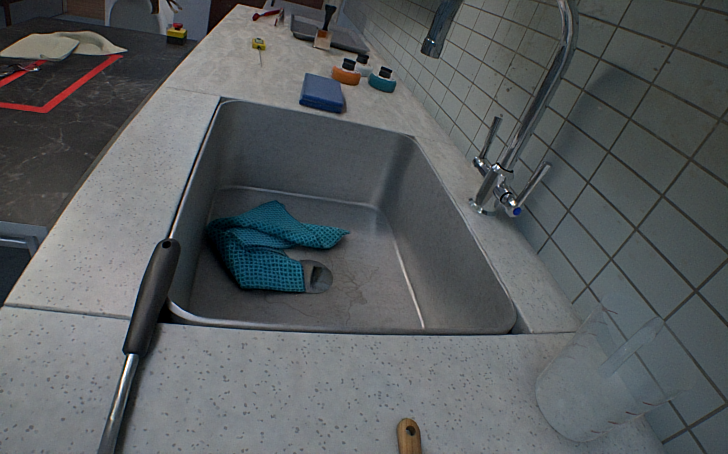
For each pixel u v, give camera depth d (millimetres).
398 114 855
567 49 433
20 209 491
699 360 299
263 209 696
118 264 298
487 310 469
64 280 265
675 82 349
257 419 239
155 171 415
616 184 421
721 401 273
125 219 341
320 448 236
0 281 1076
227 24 1125
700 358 298
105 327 250
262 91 717
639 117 394
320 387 274
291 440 235
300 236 668
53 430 185
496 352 358
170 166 432
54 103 751
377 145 764
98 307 260
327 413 259
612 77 433
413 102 983
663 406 323
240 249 588
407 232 731
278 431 237
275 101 694
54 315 240
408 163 763
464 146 773
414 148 743
